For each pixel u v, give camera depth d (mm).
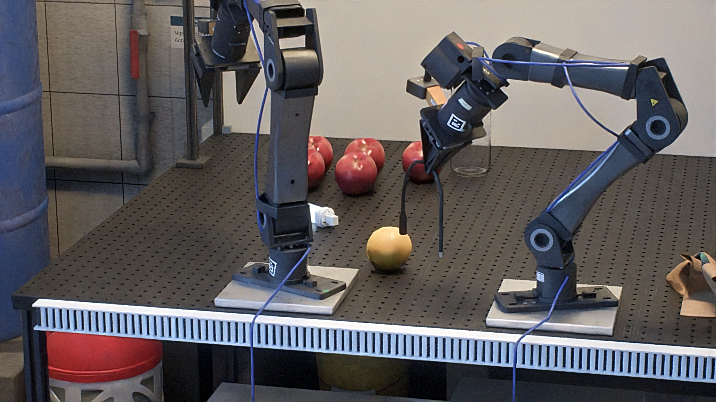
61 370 3902
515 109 3754
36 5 4629
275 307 2761
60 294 2848
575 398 3223
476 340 2660
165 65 4594
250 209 3320
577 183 2671
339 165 3398
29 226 4344
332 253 3053
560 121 3739
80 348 3890
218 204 3354
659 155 3701
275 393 3980
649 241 3114
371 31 3777
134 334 2787
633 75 2571
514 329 2686
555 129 3747
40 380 2892
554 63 2556
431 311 2761
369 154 3492
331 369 4224
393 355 2693
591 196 2661
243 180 3521
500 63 2657
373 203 3356
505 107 3758
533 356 2643
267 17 2686
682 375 2598
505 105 3757
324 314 2747
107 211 4750
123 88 4639
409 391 4578
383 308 2776
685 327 2686
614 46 3669
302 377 4677
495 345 2651
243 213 3294
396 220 3246
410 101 3802
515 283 2849
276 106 2728
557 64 2554
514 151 3739
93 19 4604
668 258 3018
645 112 2583
